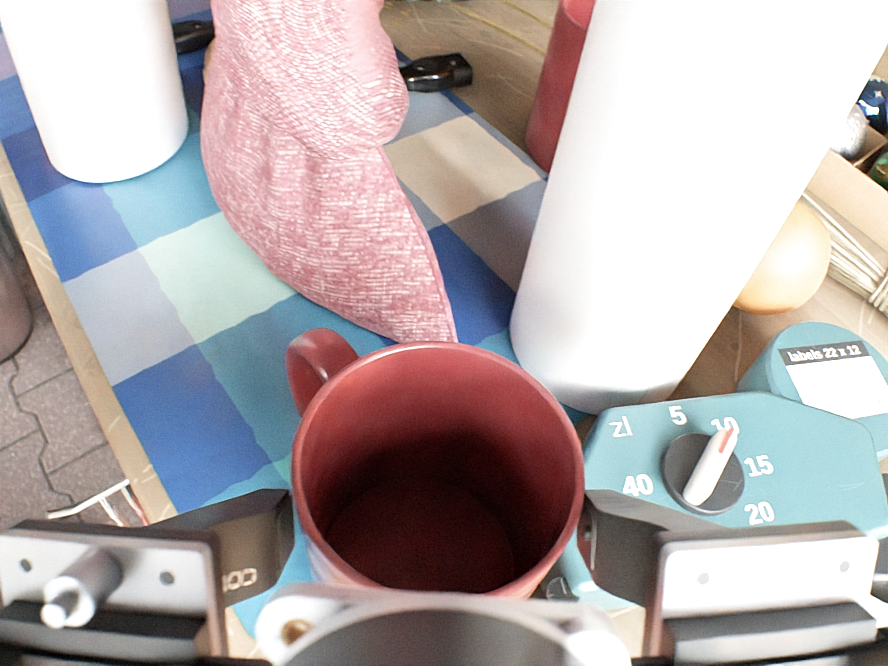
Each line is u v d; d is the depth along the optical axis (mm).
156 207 365
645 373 280
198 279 338
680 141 191
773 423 269
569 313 269
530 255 291
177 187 376
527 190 401
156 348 311
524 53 500
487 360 207
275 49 243
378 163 273
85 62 309
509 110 452
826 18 156
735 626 111
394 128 271
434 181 398
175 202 368
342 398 204
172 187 375
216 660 110
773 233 227
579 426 309
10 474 1143
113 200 365
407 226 280
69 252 340
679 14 167
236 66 266
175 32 446
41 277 330
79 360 303
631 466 252
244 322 325
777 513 245
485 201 391
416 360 211
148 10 317
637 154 203
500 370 207
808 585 115
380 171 273
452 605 87
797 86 168
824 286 382
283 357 314
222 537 157
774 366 290
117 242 347
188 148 397
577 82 223
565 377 296
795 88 168
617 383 286
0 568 113
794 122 178
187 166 387
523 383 204
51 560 113
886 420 278
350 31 248
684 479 245
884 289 362
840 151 422
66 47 299
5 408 1222
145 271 338
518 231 379
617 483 247
